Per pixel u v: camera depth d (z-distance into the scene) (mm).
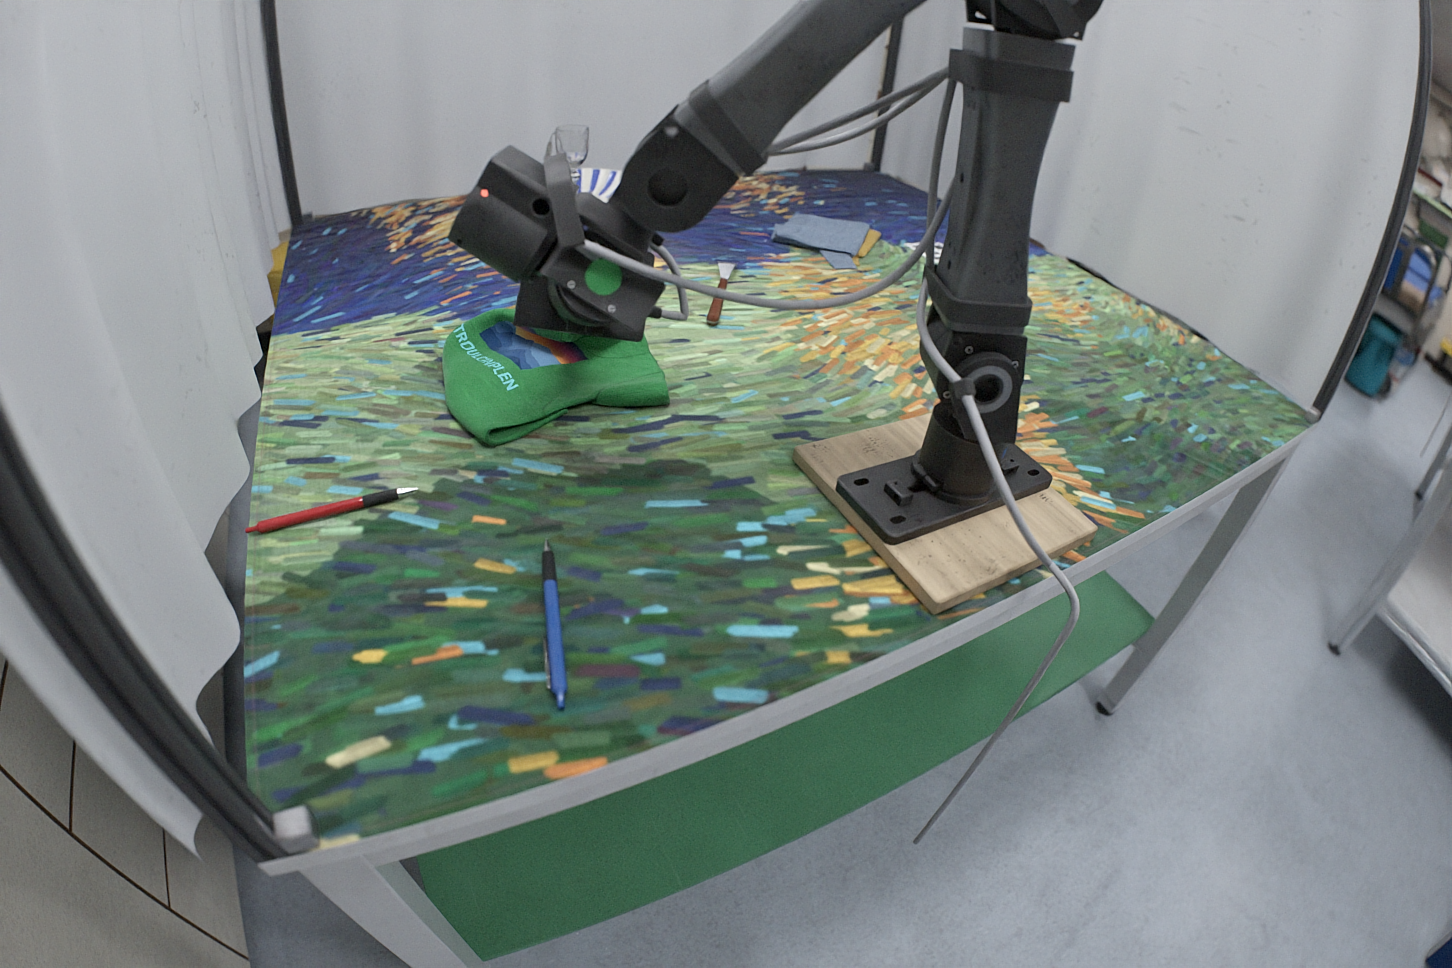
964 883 931
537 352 666
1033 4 292
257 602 420
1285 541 1621
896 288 913
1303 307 757
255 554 454
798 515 529
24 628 188
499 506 516
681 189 397
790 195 1250
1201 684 1231
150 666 211
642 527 509
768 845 768
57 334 230
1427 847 785
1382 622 1353
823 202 1230
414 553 471
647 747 367
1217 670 1259
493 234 405
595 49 1123
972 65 344
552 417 602
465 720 371
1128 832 980
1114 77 924
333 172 1045
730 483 555
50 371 230
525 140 1160
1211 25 725
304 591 433
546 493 532
